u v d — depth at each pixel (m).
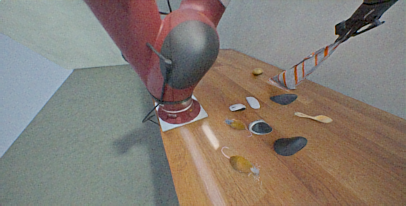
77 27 1.510
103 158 0.866
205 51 0.133
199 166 0.281
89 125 1.089
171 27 0.122
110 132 1.047
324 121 0.430
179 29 0.119
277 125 0.411
